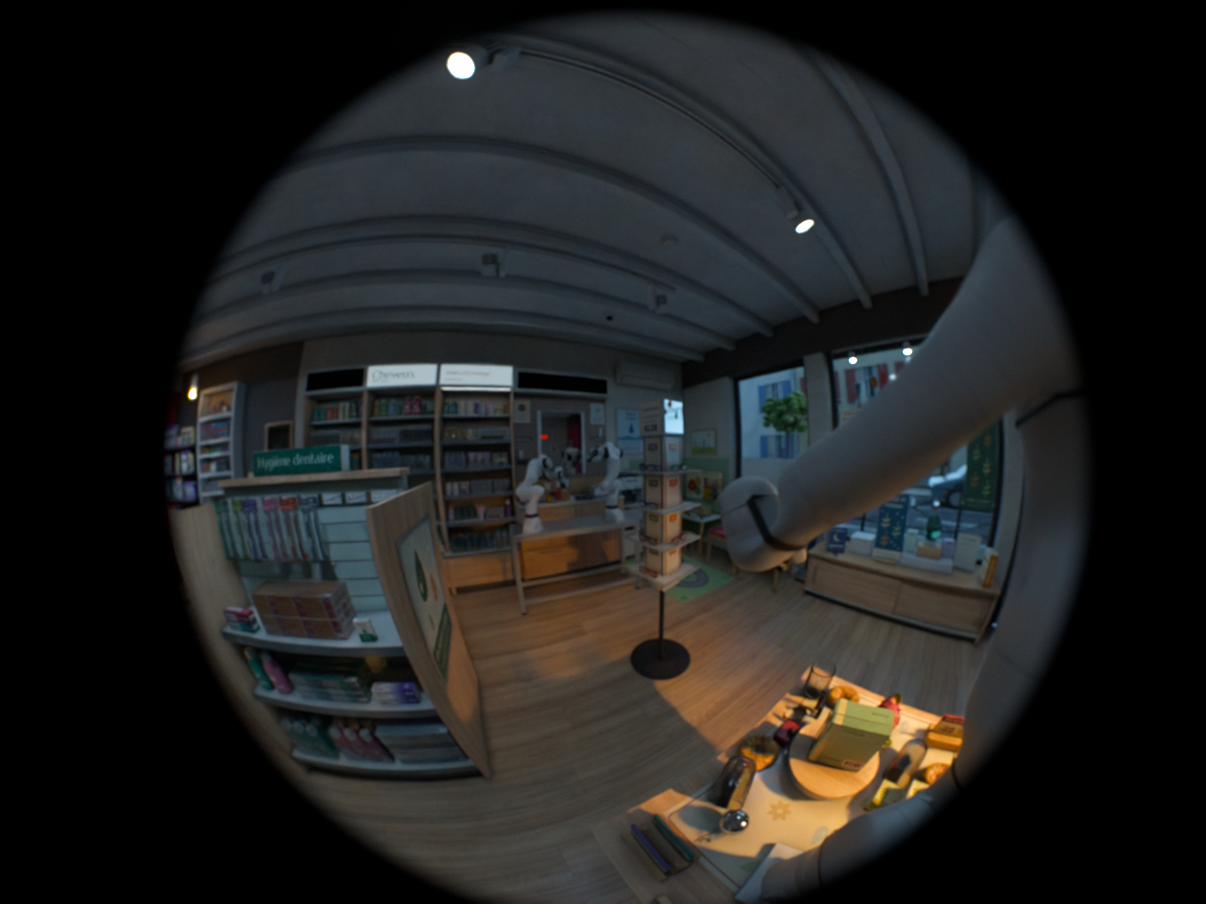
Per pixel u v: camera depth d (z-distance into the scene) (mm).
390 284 1150
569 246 1291
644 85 268
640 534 1364
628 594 2338
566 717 973
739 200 928
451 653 829
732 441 3253
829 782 157
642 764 703
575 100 354
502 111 334
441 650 717
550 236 1220
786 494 187
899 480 109
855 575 1578
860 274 1261
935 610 939
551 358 2910
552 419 2934
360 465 1744
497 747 710
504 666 1304
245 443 915
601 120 477
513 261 1445
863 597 1487
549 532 2021
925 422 85
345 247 613
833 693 375
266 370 1019
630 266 1523
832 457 149
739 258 1337
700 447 3697
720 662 1363
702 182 840
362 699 399
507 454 2692
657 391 3728
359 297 1218
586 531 2170
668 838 133
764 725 368
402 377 1838
